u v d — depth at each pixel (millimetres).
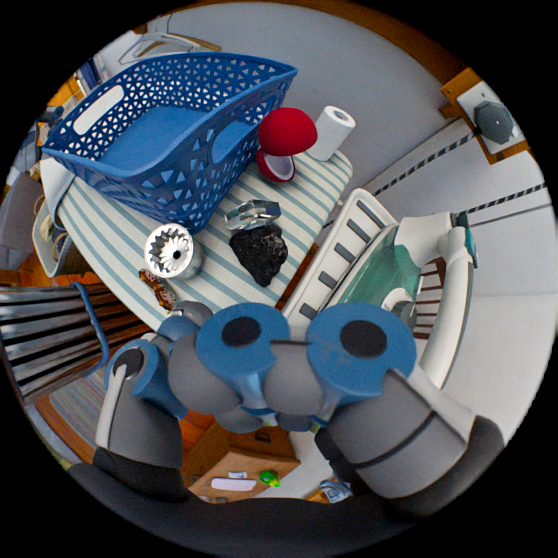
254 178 177
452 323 72
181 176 150
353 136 295
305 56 133
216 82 105
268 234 128
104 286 418
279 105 118
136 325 509
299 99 261
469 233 76
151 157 141
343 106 230
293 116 93
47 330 116
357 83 156
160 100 127
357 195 224
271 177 158
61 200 98
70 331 194
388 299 135
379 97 161
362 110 215
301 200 189
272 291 173
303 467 522
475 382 201
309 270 190
